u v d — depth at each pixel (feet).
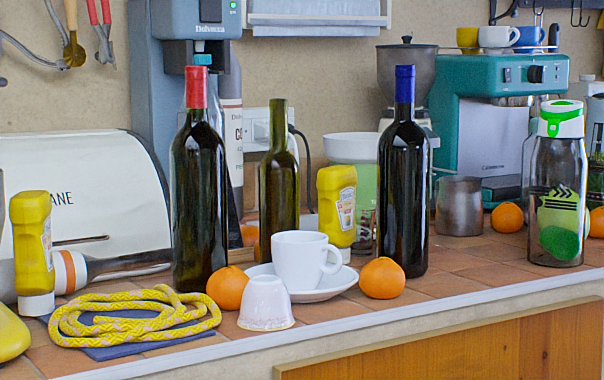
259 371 3.330
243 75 5.701
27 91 4.987
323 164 6.076
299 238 3.981
